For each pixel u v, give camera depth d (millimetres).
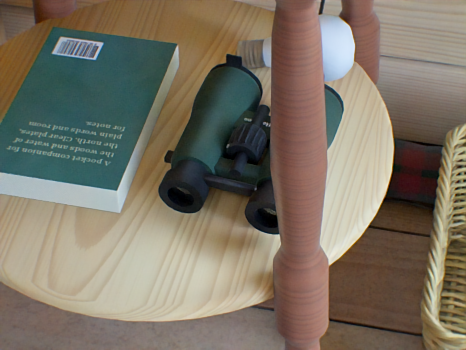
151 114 975
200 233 903
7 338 1142
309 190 777
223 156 924
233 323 1154
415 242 1231
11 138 945
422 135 1329
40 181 913
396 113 1315
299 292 838
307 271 829
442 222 1038
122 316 855
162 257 886
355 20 1030
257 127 921
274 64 722
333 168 955
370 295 1179
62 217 917
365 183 942
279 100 735
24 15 1337
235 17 1103
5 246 895
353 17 1028
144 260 884
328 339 1139
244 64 1034
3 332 1148
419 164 1248
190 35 1083
